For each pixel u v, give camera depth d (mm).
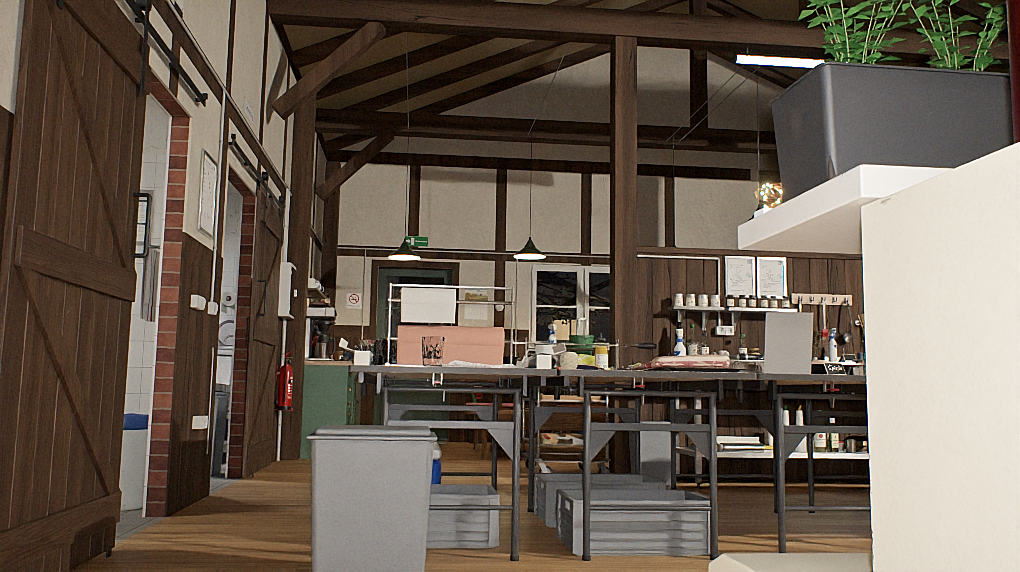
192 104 4514
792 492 5856
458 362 3391
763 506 5092
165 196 4461
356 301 10897
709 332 6748
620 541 3475
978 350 799
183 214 4460
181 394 4476
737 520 4507
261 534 3827
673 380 4028
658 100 11658
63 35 2738
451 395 10877
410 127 9606
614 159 6802
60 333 2784
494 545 3574
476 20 6789
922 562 876
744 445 6083
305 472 6641
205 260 4890
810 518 4628
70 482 2944
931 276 875
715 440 3470
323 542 2778
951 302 841
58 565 2867
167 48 3911
